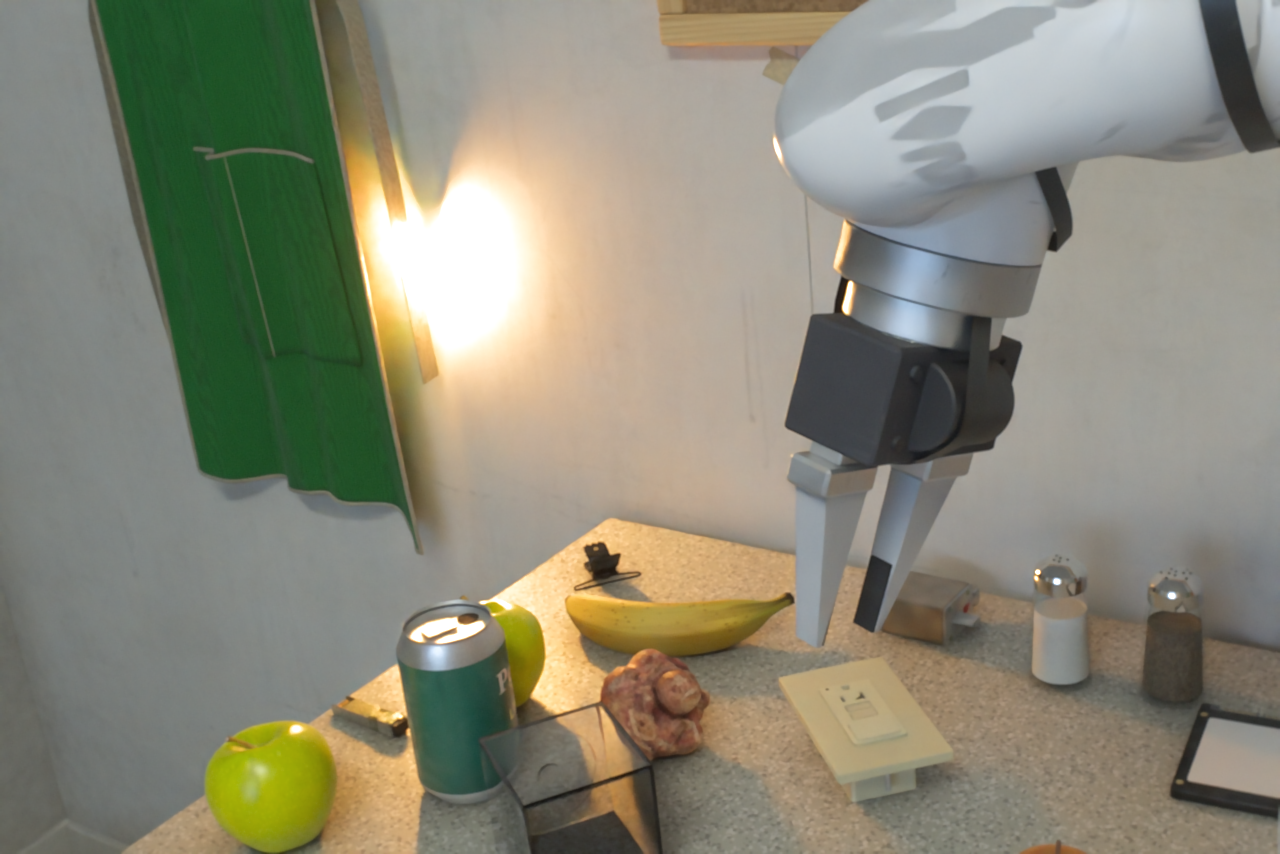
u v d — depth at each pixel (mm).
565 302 1316
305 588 1663
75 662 1992
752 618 1109
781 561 1245
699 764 996
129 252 1624
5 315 1796
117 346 1696
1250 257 986
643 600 1207
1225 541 1063
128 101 1466
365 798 997
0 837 2078
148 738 1959
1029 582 1161
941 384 597
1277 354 998
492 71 1271
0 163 1695
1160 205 1005
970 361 595
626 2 1176
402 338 1442
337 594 1636
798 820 932
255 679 1778
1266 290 987
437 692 943
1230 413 1029
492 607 1083
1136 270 1030
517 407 1392
